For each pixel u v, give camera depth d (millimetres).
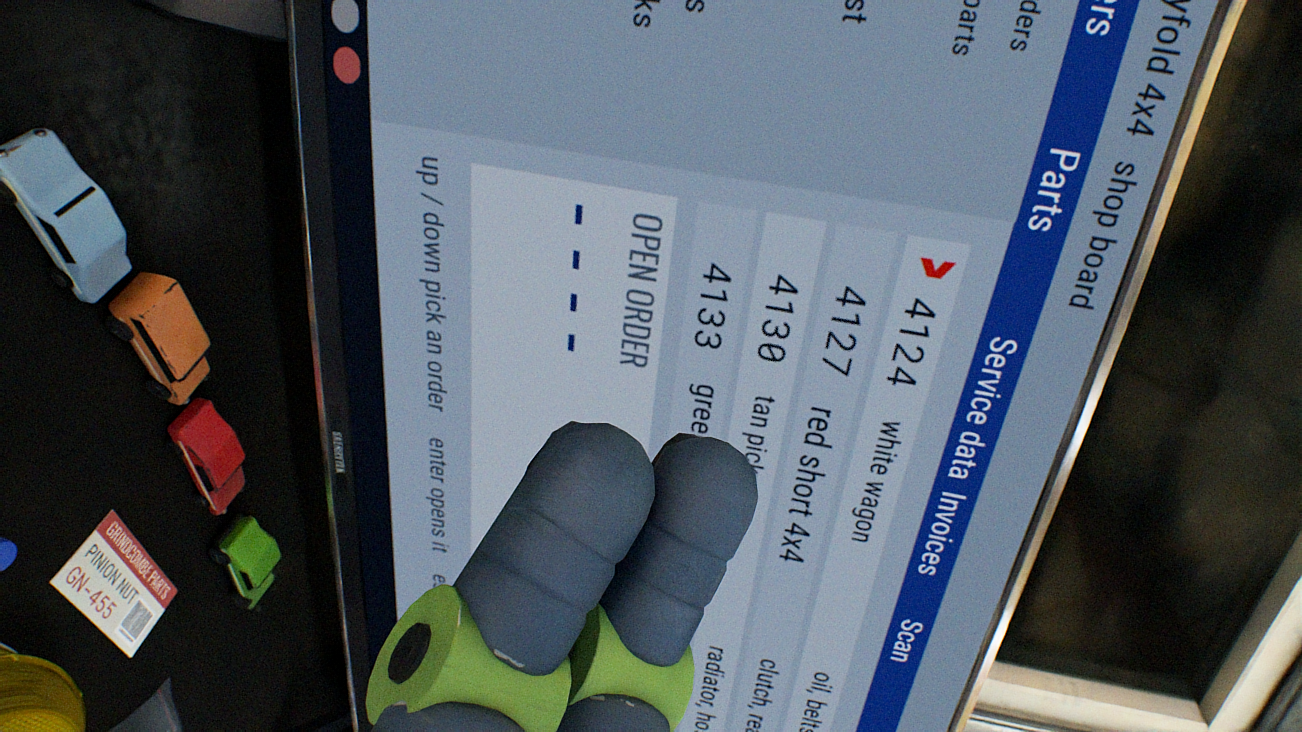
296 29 391
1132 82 327
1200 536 1749
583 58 368
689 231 393
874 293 387
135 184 381
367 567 536
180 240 419
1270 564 918
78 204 328
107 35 349
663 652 89
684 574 89
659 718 87
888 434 417
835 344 402
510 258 419
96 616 405
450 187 409
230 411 487
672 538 90
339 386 478
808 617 478
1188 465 1866
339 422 489
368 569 537
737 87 360
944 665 472
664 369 427
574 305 422
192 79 403
